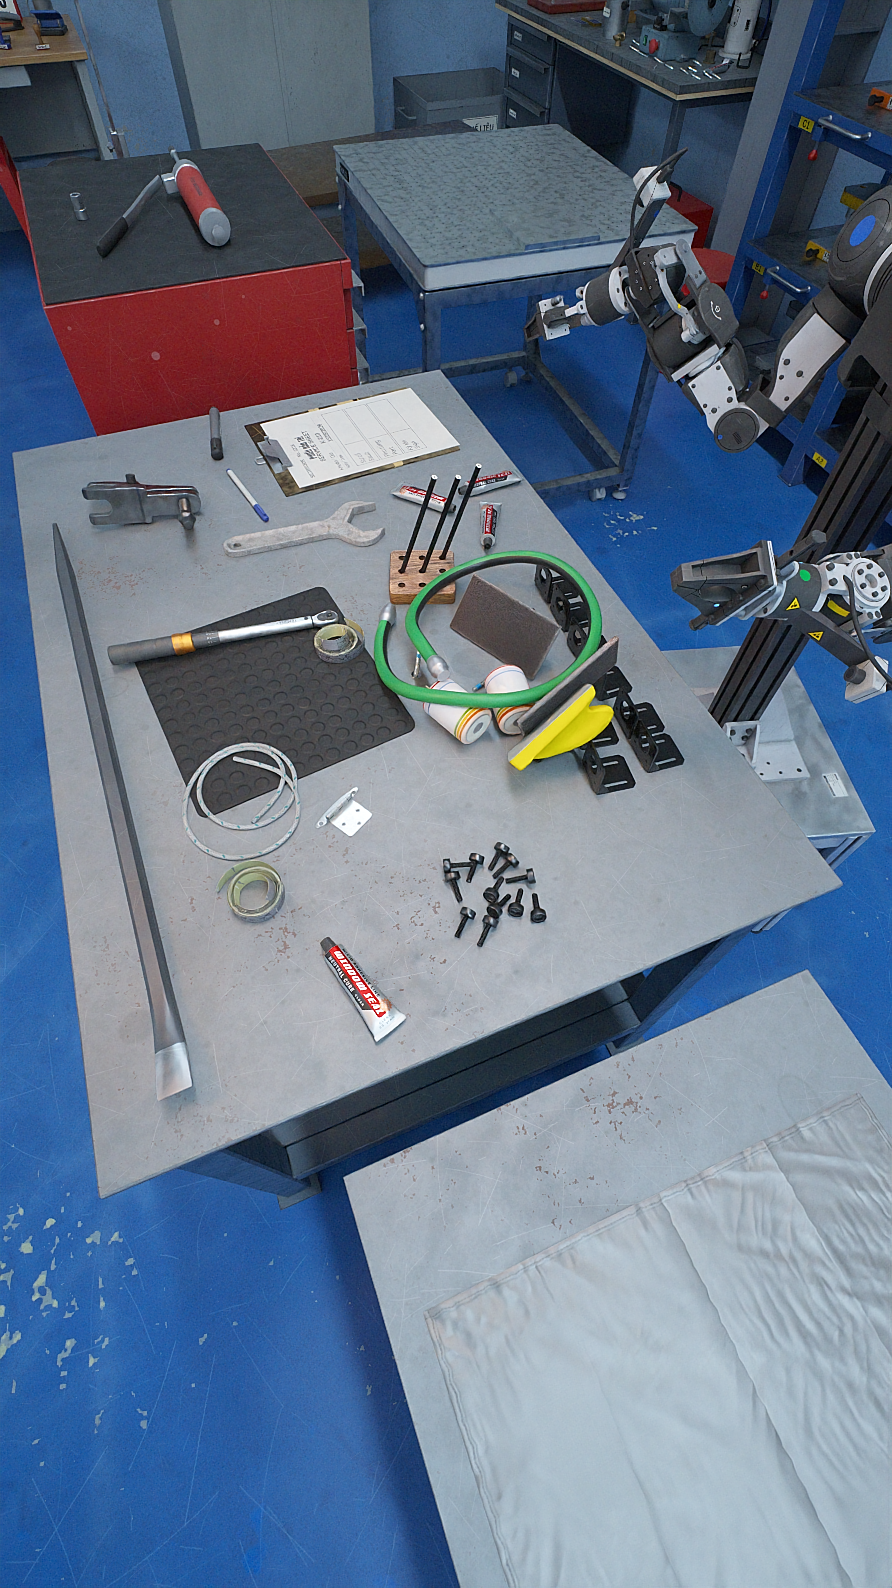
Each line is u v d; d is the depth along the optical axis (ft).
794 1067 2.158
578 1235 1.910
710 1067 2.156
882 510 2.809
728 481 8.271
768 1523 1.607
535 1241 1.903
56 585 3.322
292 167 9.809
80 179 4.895
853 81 7.982
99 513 3.490
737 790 2.720
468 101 11.650
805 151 8.585
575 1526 1.601
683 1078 2.137
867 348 2.463
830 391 7.348
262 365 4.515
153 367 4.288
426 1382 1.739
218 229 4.140
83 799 2.666
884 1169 2.005
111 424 4.451
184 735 2.830
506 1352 1.771
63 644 3.111
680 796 2.702
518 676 2.819
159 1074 2.037
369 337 10.118
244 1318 3.889
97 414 4.375
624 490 8.151
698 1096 2.110
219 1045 2.177
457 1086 3.900
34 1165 4.289
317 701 2.936
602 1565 1.567
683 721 2.907
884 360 2.386
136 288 3.968
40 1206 4.171
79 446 3.958
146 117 11.619
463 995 2.270
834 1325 1.808
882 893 5.355
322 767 2.751
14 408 8.980
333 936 2.376
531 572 3.409
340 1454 3.588
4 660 6.581
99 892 2.456
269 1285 3.972
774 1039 2.204
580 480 7.626
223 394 4.564
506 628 3.029
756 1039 2.203
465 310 10.616
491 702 2.664
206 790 2.686
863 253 2.481
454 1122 4.446
